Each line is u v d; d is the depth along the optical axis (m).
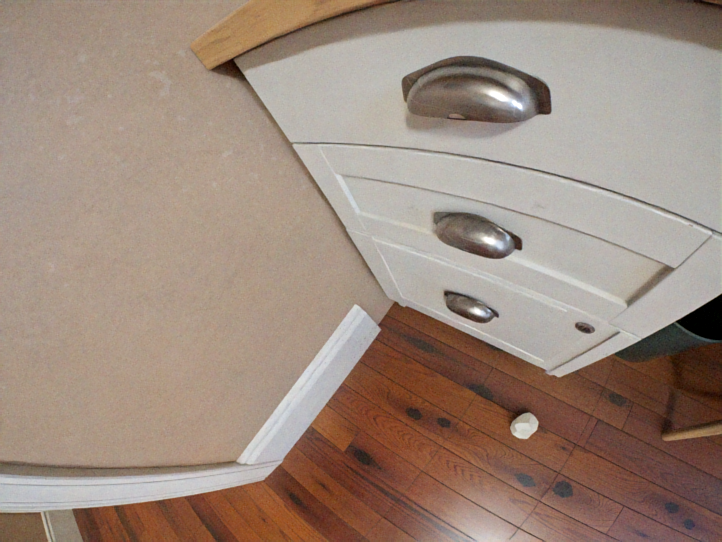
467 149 0.182
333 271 0.529
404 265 0.467
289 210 0.383
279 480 0.682
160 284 0.286
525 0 0.068
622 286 0.199
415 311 0.780
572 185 0.150
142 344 0.295
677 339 0.309
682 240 0.115
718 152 0.062
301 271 0.462
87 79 0.134
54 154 0.147
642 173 0.106
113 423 0.293
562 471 0.458
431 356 0.705
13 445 0.181
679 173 0.088
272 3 0.111
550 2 0.062
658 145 0.086
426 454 0.595
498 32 0.091
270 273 0.412
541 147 0.142
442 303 0.526
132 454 0.333
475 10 0.085
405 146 0.216
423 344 0.728
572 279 0.241
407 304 0.665
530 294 0.307
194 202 0.274
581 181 0.143
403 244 0.402
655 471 0.359
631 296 0.199
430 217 0.309
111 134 0.176
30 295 0.175
